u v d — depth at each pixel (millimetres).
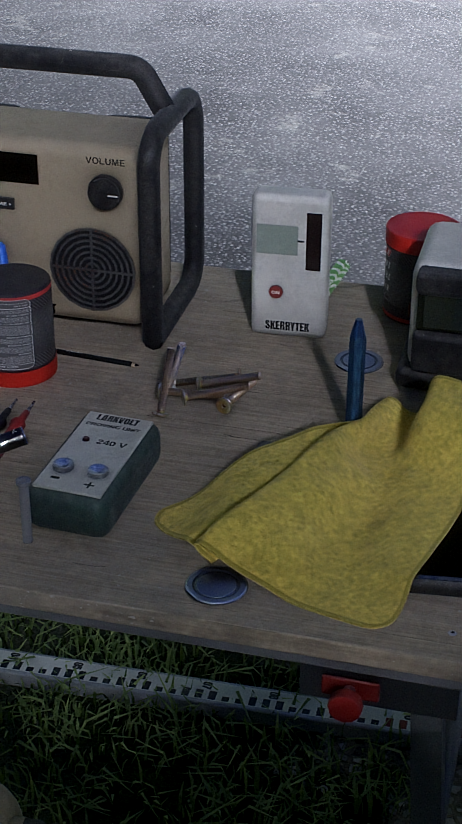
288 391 1388
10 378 1384
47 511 1175
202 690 2184
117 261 1429
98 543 1176
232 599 1108
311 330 1473
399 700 1111
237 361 1438
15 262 1460
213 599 1108
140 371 1420
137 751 2113
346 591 1120
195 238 1544
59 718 2171
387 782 2062
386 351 1457
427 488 1217
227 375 1392
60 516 1173
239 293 1568
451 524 1173
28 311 1356
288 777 2069
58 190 1409
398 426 1318
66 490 1168
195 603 1110
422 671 1064
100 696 2202
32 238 1442
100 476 1181
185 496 1234
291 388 1393
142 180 1359
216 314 1526
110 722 2158
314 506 1177
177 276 1604
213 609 1104
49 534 1186
